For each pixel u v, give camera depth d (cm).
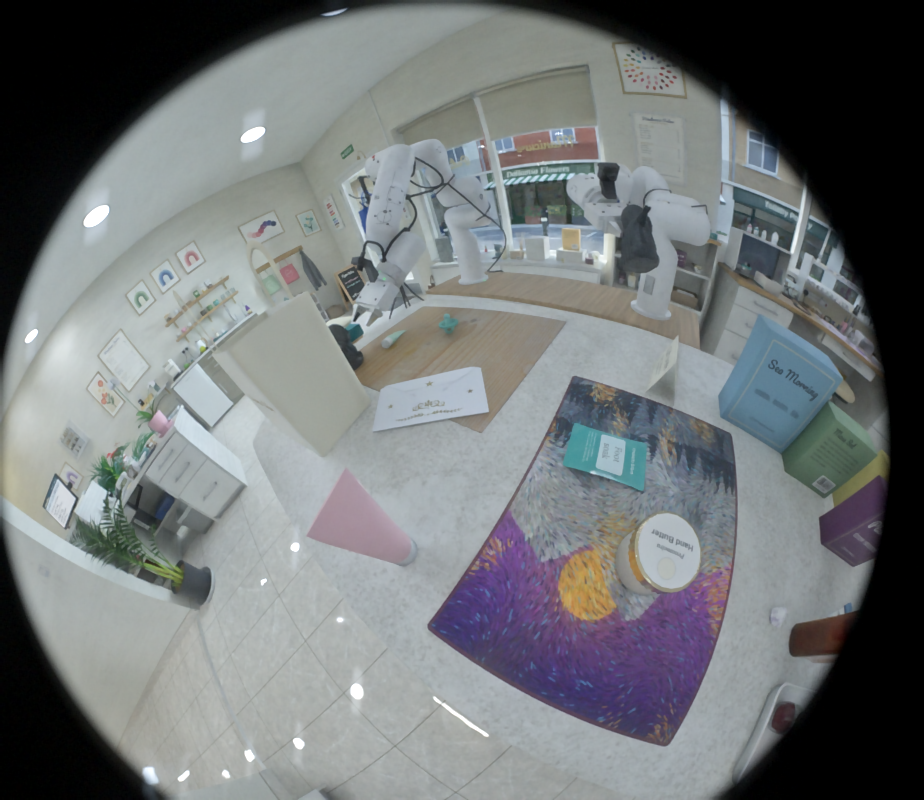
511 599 18.9
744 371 16.0
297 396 30.0
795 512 9.6
